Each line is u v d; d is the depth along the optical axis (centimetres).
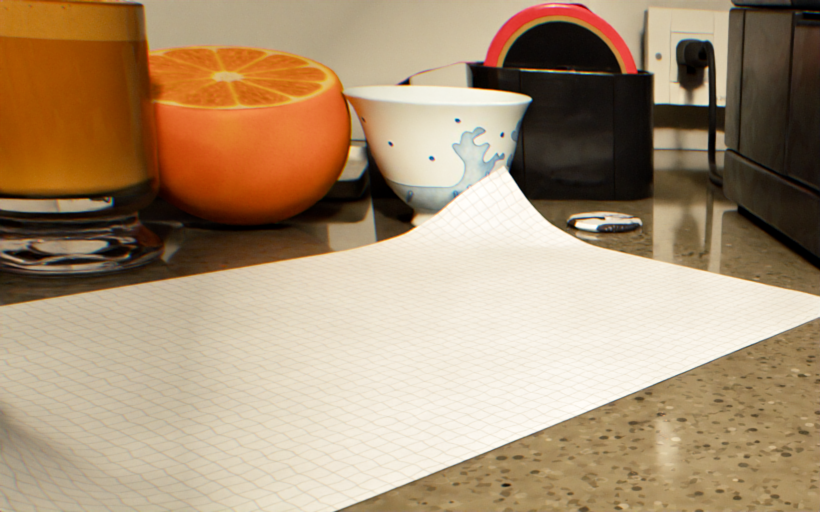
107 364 29.5
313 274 40.1
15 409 25.8
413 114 44.7
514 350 32.8
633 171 59.5
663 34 76.3
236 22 71.9
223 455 24.3
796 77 47.1
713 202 61.3
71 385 27.9
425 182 46.9
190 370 29.4
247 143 42.5
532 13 56.6
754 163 54.8
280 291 37.6
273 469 23.7
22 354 29.8
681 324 36.7
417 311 36.3
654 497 23.6
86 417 25.9
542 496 23.3
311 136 44.3
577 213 55.5
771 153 51.4
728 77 57.9
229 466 23.7
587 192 59.0
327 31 73.6
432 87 51.8
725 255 48.0
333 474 23.7
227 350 31.2
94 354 30.2
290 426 26.1
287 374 29.6
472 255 44.7
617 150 58.5
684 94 78.4
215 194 43.6
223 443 24.9
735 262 46.7
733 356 33.7
